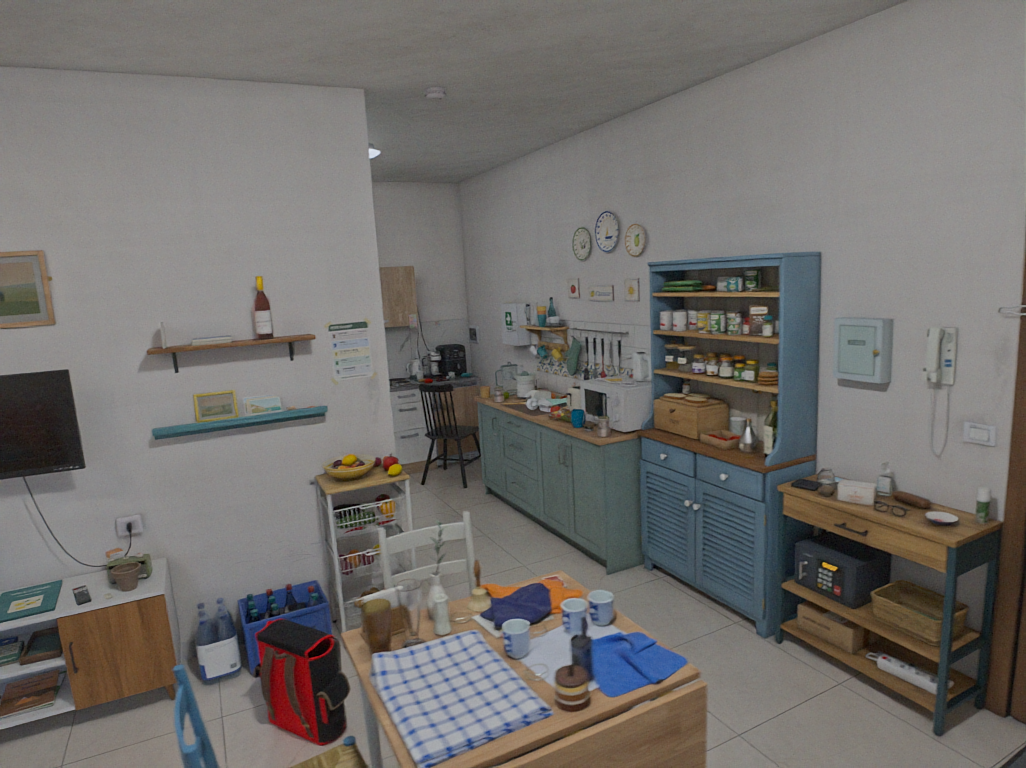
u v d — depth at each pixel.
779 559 2.978
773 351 3.233
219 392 3.099
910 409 2.655
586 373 4.719
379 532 2.457
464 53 2.813
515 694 1.605
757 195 3.224
